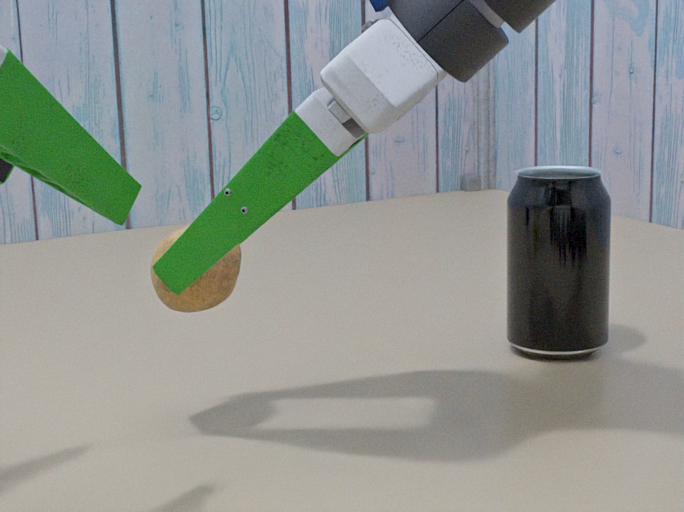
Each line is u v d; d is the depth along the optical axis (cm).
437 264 102.8
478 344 78.8
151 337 82.8
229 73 125.4
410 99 53.2
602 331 74.7
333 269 102.1
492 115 139.9
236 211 57.0
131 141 121.7
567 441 61.3
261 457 60.4
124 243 116.0
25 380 74.0
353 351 78.1
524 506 53.6
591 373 72.1
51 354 79.5
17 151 43.0
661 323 82.5
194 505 54.8
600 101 123.0
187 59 123.0
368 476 57.5
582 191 72.3
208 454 61.0
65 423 66.2
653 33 114.8
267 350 78.9
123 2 118.7
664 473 56.8
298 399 69.0
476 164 141.6
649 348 76.8
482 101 138.9
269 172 55.3
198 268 59.3
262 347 79.6
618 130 121.1
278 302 91.4
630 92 118.8
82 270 104.6
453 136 140.2
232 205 57.0
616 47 119.8
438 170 140.0
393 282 96.8
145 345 80.9
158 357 78.1
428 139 138.6
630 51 118.0
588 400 67.3
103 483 57.7
